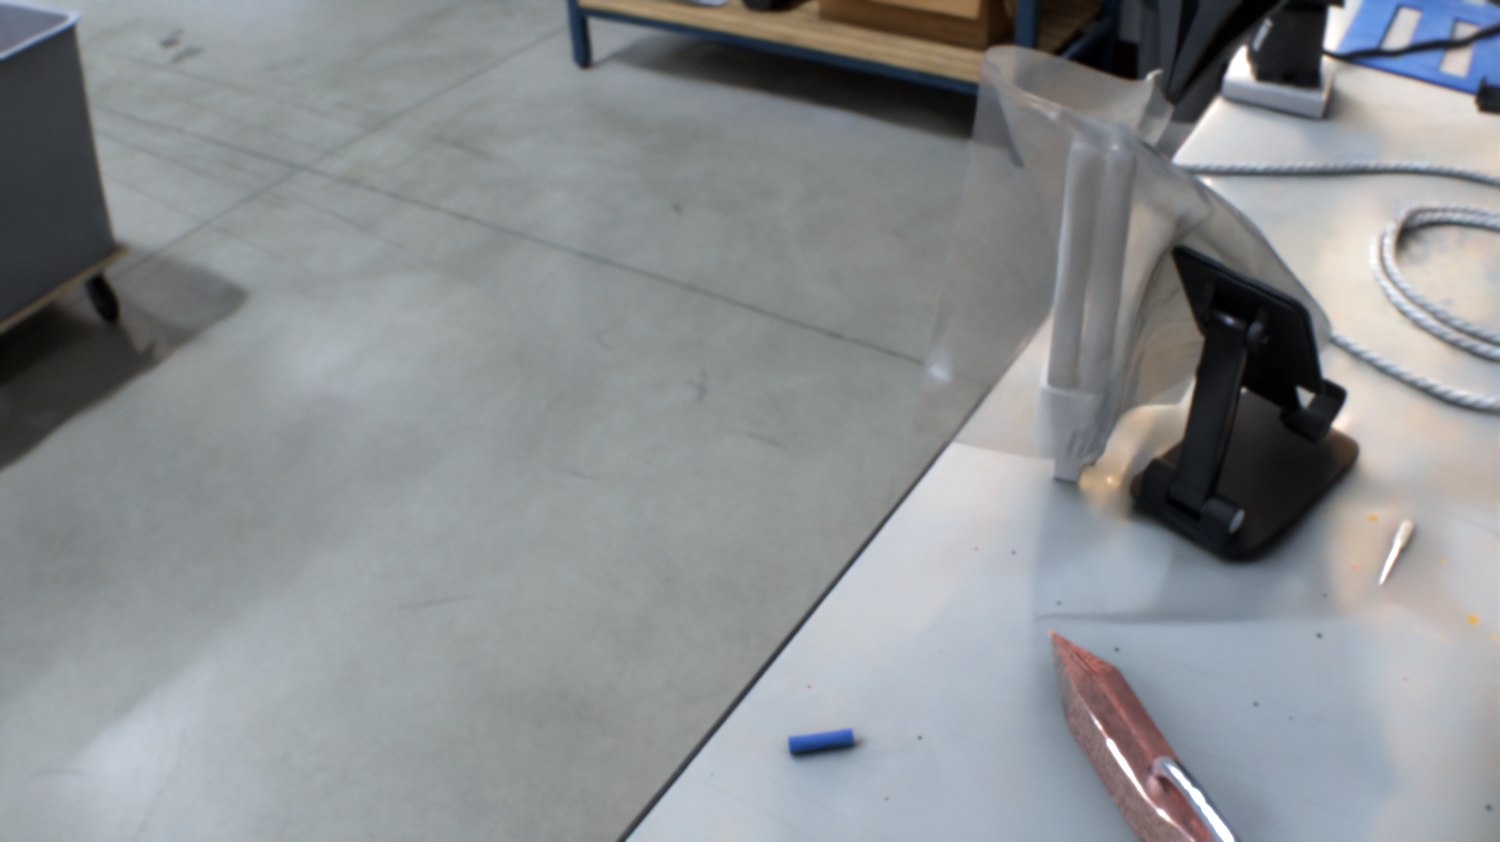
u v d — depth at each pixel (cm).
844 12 306.9
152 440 219.8
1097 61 332.7
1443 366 65.6
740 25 311.5
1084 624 52.4
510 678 172.1
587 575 187.7
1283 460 58.9
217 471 211.7
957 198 275.8
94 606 185.8
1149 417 63.3
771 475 204.0
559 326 242.2
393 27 388.4
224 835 151.8
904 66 289.3
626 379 227.1
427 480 207.1
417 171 301.2
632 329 240.1
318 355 238.9
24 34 236.9
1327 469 58.1
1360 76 98.3
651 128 312.7
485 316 246.6
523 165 300.0
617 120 317.8
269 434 219.4
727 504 198.9
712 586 184.7
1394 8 110.9
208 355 241.3
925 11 294.1
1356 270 73.8
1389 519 56.2
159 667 175.3
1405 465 59.2
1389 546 54.8
